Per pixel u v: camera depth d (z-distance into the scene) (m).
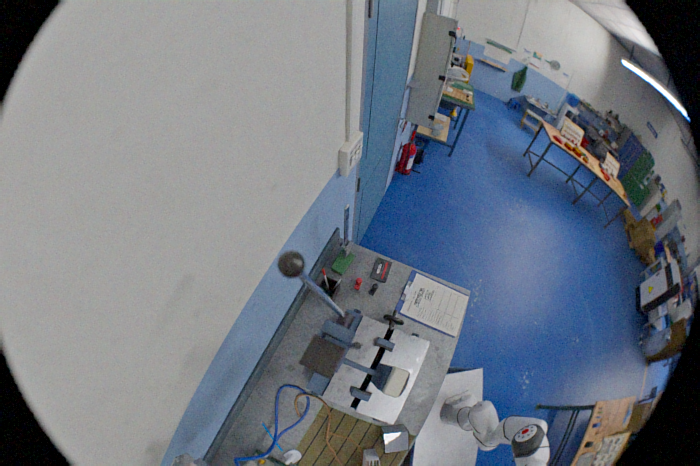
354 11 0.365
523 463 0.172
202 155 0.255
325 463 0.544
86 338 0.118
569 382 1.077
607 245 1.951
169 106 0.175
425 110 1.625
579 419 0.713
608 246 1.939
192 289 0.319
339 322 0.396
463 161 2.744
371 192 1.589
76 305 0.110
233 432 0.594
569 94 2.861
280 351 0.824
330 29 0.357
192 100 0.199
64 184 0.085
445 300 0.934
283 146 0.426
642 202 2.275
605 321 1.317
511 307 1.669
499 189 2.483
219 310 0.413
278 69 0.304
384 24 0.570
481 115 3.609
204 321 0.371
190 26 0.134
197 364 0.372
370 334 0.772
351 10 0.357
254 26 0.210
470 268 1.912
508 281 1.815
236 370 0.570
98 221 0.137
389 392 0.362
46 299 0.065
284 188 0.498
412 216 2.235
